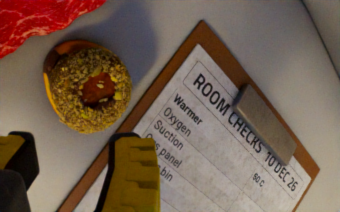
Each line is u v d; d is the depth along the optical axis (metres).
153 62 0.288
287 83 0.365
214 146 0.323
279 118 0.362
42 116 0.251
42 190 0.258
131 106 0.284
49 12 0.232
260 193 0.362
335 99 0.412
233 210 0.347
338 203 0.454
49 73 0.237
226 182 0.337
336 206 0.452
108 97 0.245
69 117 0.234
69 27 0.252
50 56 0.238
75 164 0.268
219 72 0.315
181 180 0.311
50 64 0.237
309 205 0.418
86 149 0.271
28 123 0.247
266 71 0.348
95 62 0.233
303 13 0.365
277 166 0.369
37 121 0.250
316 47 0.382
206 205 0.329
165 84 0.292
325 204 0.437
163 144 0.297
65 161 0.264
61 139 0.260
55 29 0.237
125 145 0.160
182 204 0.316
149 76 0.288
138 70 0.283
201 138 0.315
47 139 0.255
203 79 0.308
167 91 0.292
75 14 0.243
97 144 0.275
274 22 0.345
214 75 0.313
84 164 0.272
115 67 0.241
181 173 0.310
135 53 0.279
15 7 0.221
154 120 0.290
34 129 0.250
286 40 0.356
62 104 0.230
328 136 0.415
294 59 0.366
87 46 0.249
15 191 0.074
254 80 0.342
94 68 0.233
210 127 0.318
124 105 0.250
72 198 0.267
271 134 0.345
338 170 0.439
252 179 0.353
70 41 0.243
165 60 0.293
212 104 0.316
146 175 0.139
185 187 0.314
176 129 0.302
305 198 0.411
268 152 0.359
